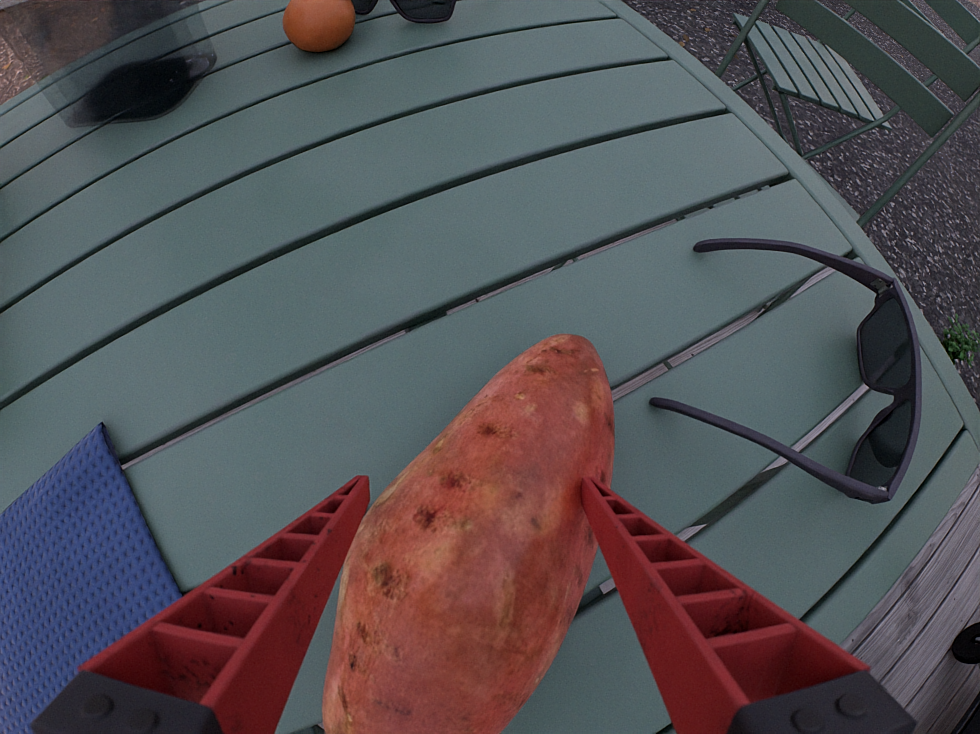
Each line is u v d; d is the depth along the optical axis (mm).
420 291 257
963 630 819
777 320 268
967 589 876
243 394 230
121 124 307
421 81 329
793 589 207
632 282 269
